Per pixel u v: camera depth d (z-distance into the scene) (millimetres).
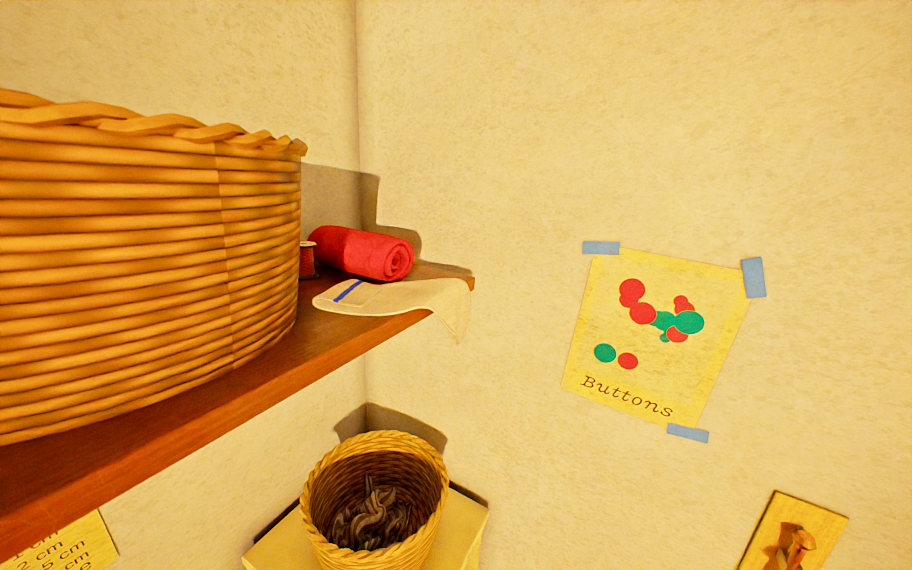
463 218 574
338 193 624
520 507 671
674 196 422
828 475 416
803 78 344
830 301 376
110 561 425
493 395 635
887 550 406
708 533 504
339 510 655
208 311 216
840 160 346
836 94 336
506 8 462
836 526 420
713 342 439
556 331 542
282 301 283
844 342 379
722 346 435
